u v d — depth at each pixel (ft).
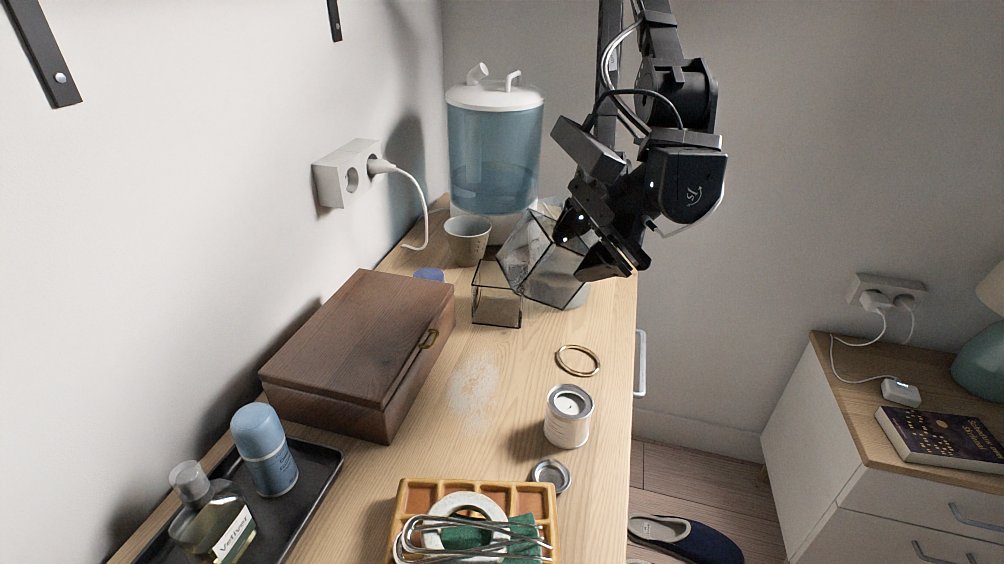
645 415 4.936
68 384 1.332
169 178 1.534
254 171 1.892
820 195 3.387
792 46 2.964
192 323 1.717
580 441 1.829
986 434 2.898
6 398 1.192
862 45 2.869
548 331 2.423
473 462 1.777
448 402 2.019
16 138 1.126
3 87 1.087
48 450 1.308
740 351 4.265
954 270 3.417
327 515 1.597
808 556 3.483
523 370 2.186
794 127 3.201
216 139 1.689
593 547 1.523
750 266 3.811
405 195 3.316
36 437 1.273
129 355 1.498
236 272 1.886
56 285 1.262
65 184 1.244
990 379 3.169
